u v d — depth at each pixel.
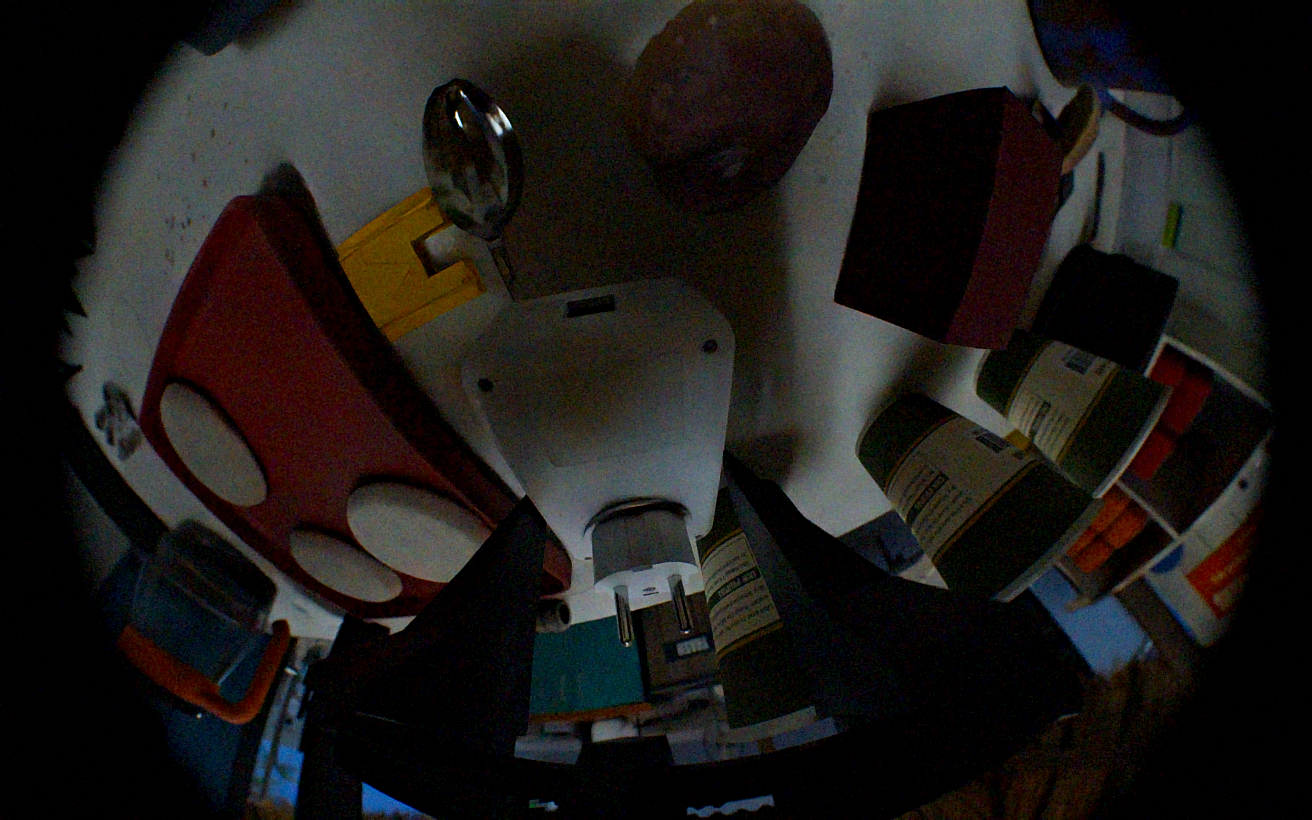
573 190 0.076
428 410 0.100
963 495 0.093
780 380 0.127
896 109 0.060
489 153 0.063
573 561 0.177
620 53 0.056
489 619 0.064
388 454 0.105
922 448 0.118
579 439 0.072
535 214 0.077
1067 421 0.091
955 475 0.099
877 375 0.137
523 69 0.054
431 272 0.077
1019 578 0.061
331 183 0.054
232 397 0.070
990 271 0.056
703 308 0.060
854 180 0.084
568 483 0.082
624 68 0.058
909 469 0.122
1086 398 0.081
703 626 1.269
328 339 0.062
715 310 0.062
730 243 0.092
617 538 0.088
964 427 0.110
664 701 1.234
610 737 0.989
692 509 0.105
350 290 0.073
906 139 0.061
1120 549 0.476
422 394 0.100
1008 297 0.061
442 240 0.074
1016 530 0.069
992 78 0.056
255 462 0.085
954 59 0.054
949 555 0.093
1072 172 0.076
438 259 0.077
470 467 0.113
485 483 0.119
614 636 1.341
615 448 0.076
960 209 0.053
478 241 0.077
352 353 0.070
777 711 0.067
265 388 0.075
